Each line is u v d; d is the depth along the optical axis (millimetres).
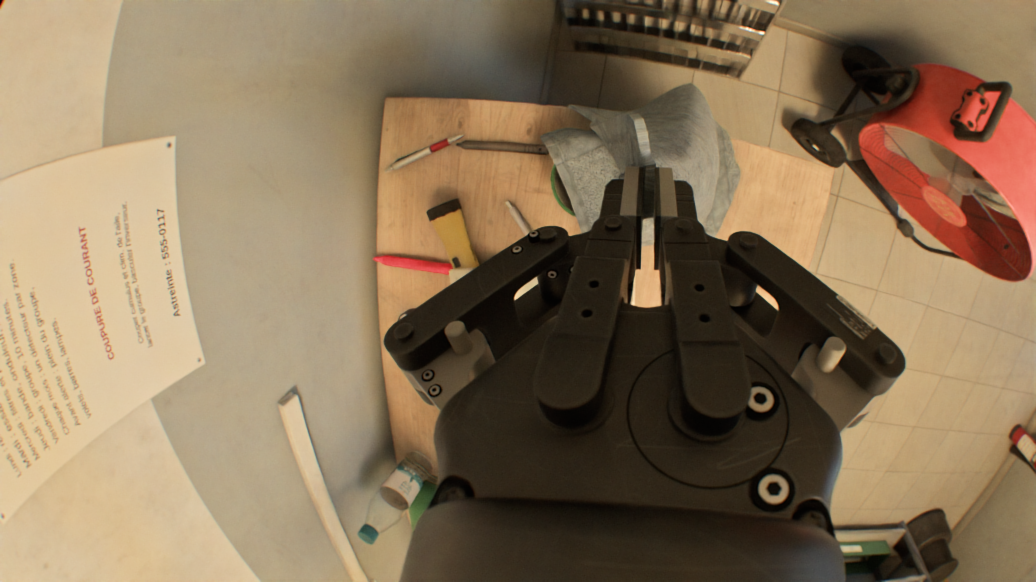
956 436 1420
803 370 82
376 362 633
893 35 750
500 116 464
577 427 69
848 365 77
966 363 1290
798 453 61
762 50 1082
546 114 455
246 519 326
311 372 463
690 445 66
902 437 1477
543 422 72
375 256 577
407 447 703
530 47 985
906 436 1471
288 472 418
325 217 441
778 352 99
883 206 1176
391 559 743
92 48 72
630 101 1228
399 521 781
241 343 331
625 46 1161
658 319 87
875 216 1196
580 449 67
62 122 72
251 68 253
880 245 1226
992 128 421
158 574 164
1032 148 415
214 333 290
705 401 63
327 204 439
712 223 455
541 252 107
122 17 86
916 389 1384
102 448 138
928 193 795
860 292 1302
